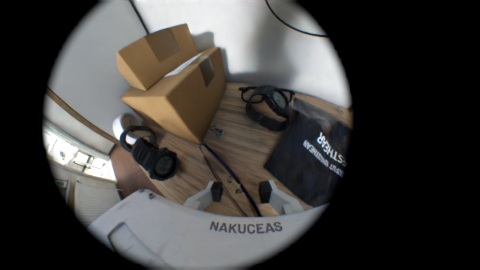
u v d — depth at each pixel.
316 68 0.080
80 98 0.116
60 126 0.541
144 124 0.272
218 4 0.095
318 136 0.067
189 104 0.107
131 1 0.100
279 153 0.100
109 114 0.200
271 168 0.094
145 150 0.099
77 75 0.093
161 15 0.149
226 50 0.188
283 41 0.096
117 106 0.218
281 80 0.165
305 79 0.116
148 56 0.086
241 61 0.194
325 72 0.067
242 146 0.136
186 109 0.104
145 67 0.090
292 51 0.098
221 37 0.164
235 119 0.171
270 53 0.134
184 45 0.114
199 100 0.126
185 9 0.124
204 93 0.134
